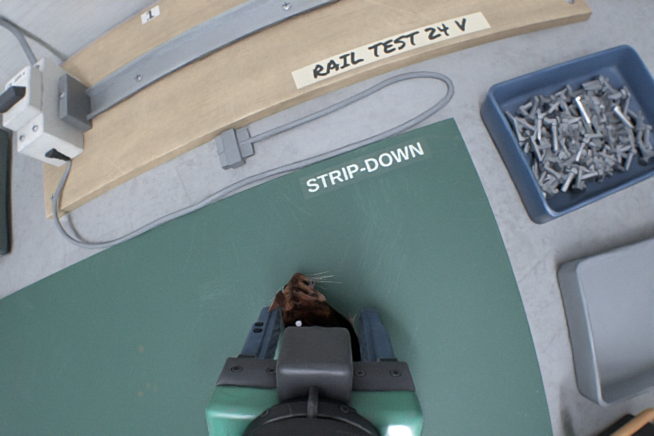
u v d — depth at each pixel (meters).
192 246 0.264
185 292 0.263
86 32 0.314
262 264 0.249
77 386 0.284
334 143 0.247
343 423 0.101
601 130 0.189
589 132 0.192
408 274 0.225
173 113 0.270
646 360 0.176
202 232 0.263
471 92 0.225
